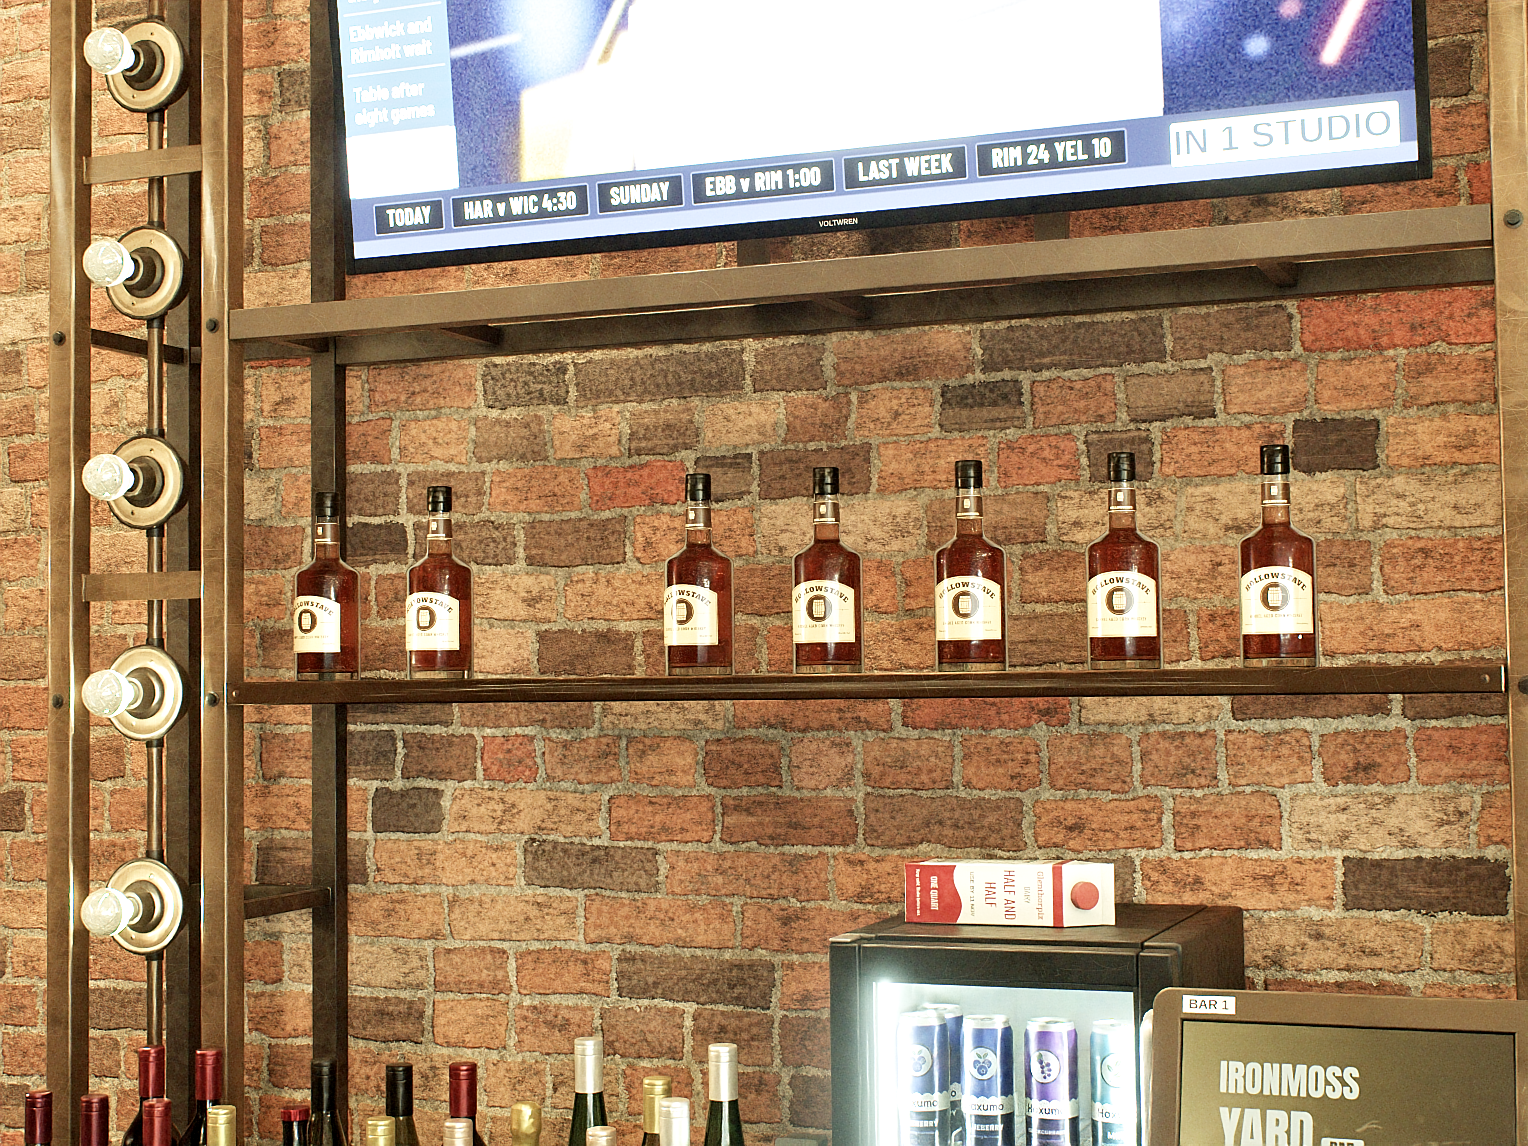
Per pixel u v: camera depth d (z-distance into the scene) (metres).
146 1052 2.845
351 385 3.266
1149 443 2.837
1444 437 2.707
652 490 3.084
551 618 3.132
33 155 3.494
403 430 3.231
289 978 3.259
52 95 3.077
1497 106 2.385
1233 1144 2.137
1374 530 2.732
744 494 3.035
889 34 2.629
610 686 2.722
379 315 2.877
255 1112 3.270
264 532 3.309
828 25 2.655
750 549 3.028
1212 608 2.799
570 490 3.130
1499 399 2.373
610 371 3.116
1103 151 2.549
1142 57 2.525
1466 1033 2.094
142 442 3.051
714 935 3.022
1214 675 2.459
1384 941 2.706
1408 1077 2.100
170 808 3.269
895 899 2.932
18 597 3.466
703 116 2.720
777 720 3.003
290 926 3.263
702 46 2.714
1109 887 2.535
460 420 3.198
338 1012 3.158
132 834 3.370
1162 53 2.517
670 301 2.729
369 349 3.182
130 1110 3.349
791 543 3.007
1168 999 2.199
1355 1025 2.130
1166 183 2.526
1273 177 2.482
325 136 3.224
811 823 2.979
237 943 2.934
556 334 3.075
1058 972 2.365
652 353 3.094
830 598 2.702
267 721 3.293
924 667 2.932
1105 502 2.854
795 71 2.674
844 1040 2.447
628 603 3.090
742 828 3.014
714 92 2.713
